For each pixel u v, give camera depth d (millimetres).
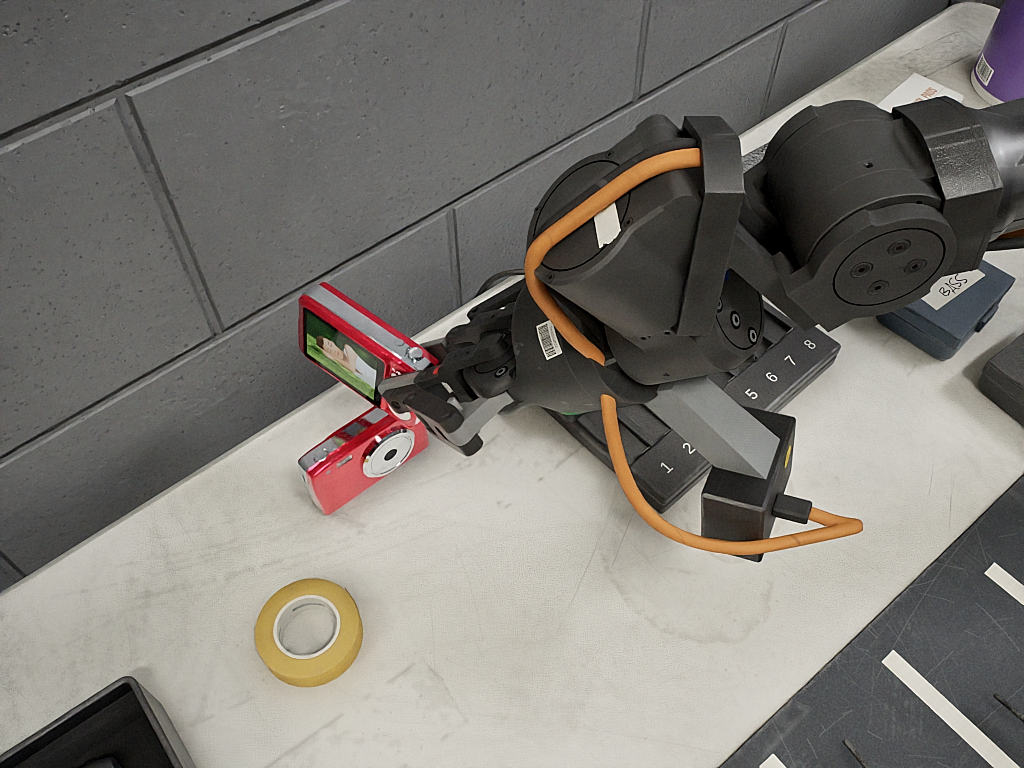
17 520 618
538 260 356
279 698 559
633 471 624
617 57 730
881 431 673
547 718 551
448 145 665
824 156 350
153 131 499
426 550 618
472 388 478
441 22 586
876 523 628
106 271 537
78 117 465
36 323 528
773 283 364
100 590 601
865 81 925
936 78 928
